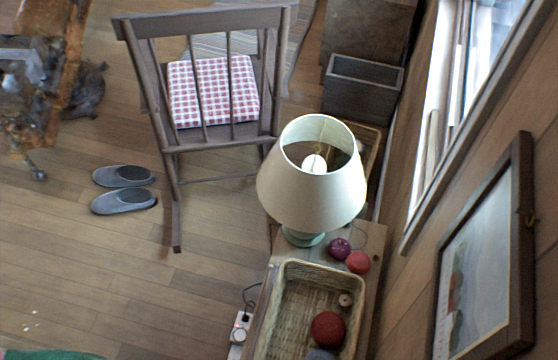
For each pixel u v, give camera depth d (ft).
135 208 7.096
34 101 6.765
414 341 2.877
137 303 6.396
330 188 3.656
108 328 6.211
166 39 9.088
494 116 2.378
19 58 6.217
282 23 4.516
